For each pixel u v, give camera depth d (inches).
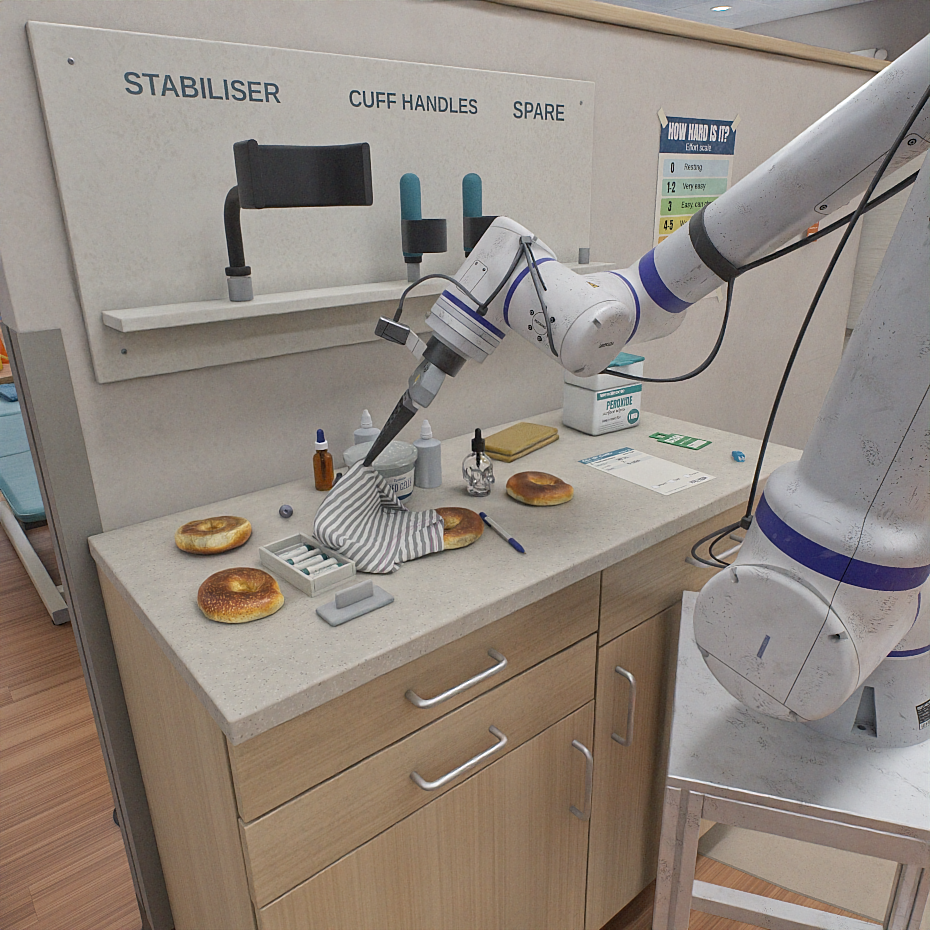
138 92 37.48
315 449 50.29
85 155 36.72
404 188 45.85
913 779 31.44
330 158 34.96
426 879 38.07
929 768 32.01
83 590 42.68
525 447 52.86
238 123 40.98
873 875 60.21
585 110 57.10
